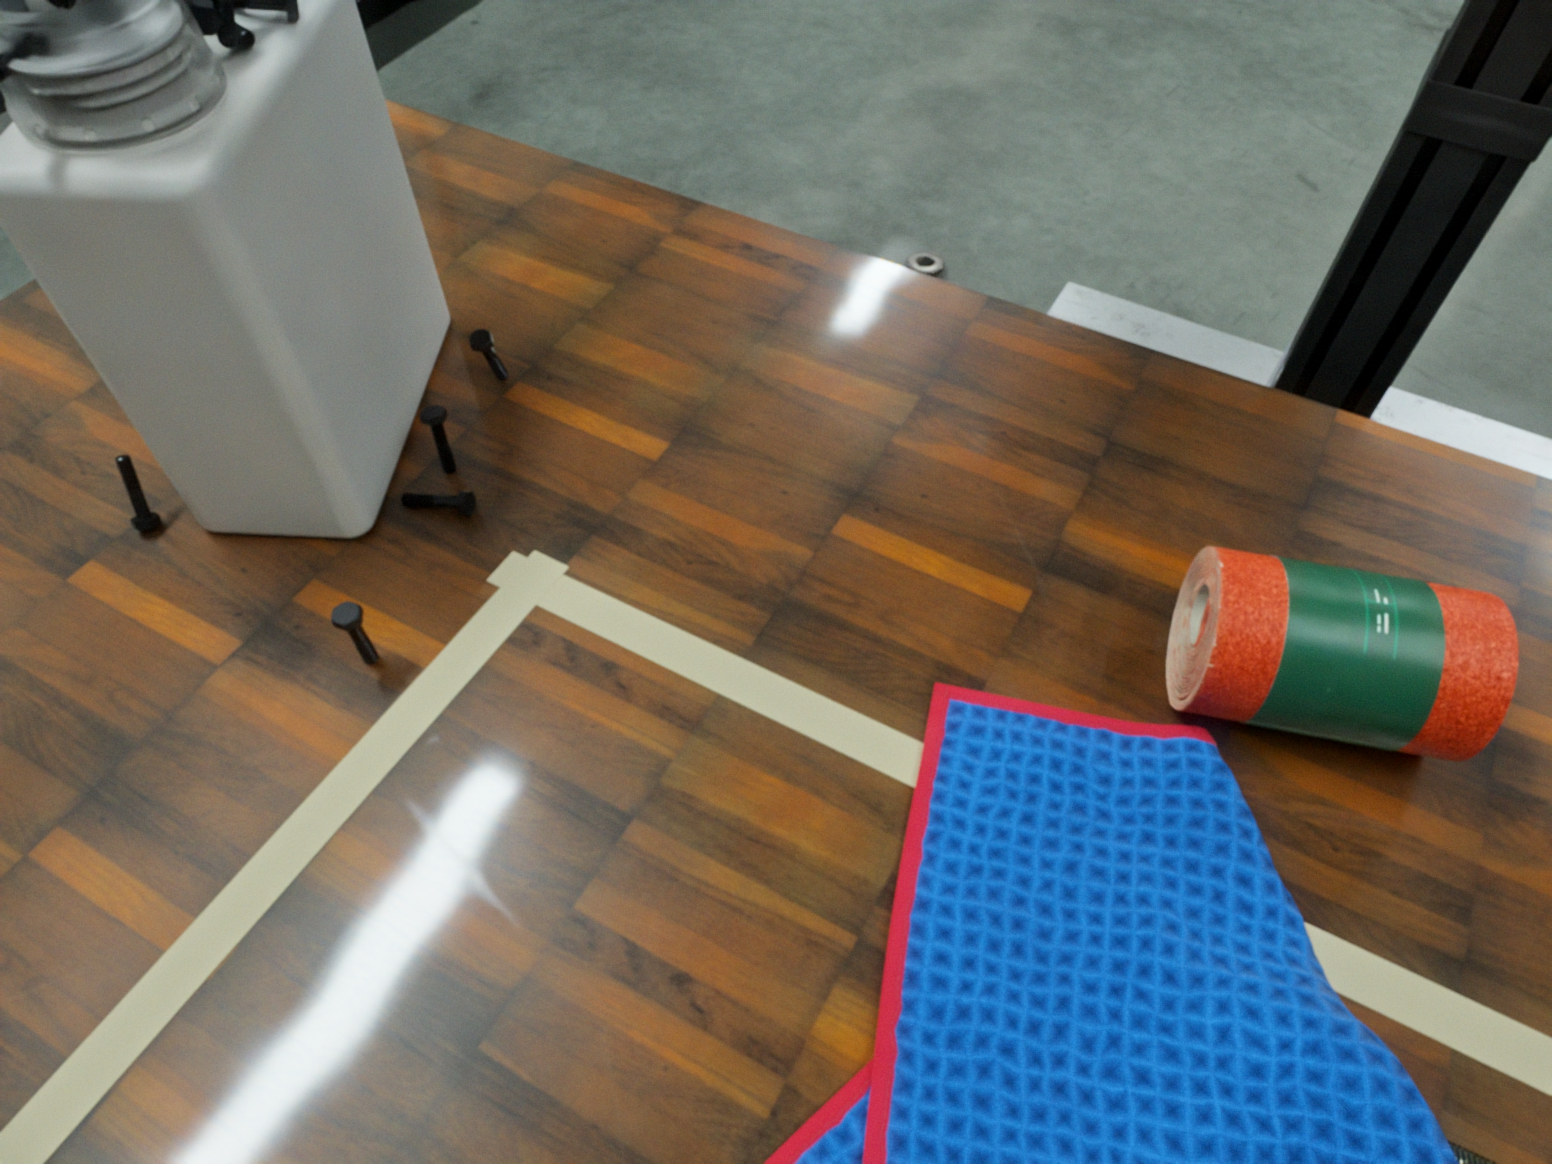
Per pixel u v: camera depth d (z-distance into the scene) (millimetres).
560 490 453
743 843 356
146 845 354
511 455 466
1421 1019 322
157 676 395
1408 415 851
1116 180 1902
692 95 2080
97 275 332
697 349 510
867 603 417
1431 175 540
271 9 356
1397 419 849
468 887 346
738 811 363
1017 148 1966
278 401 372
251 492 412
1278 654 342
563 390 492
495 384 494
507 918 340
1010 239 1792
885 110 2048
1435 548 435
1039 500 451
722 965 331
